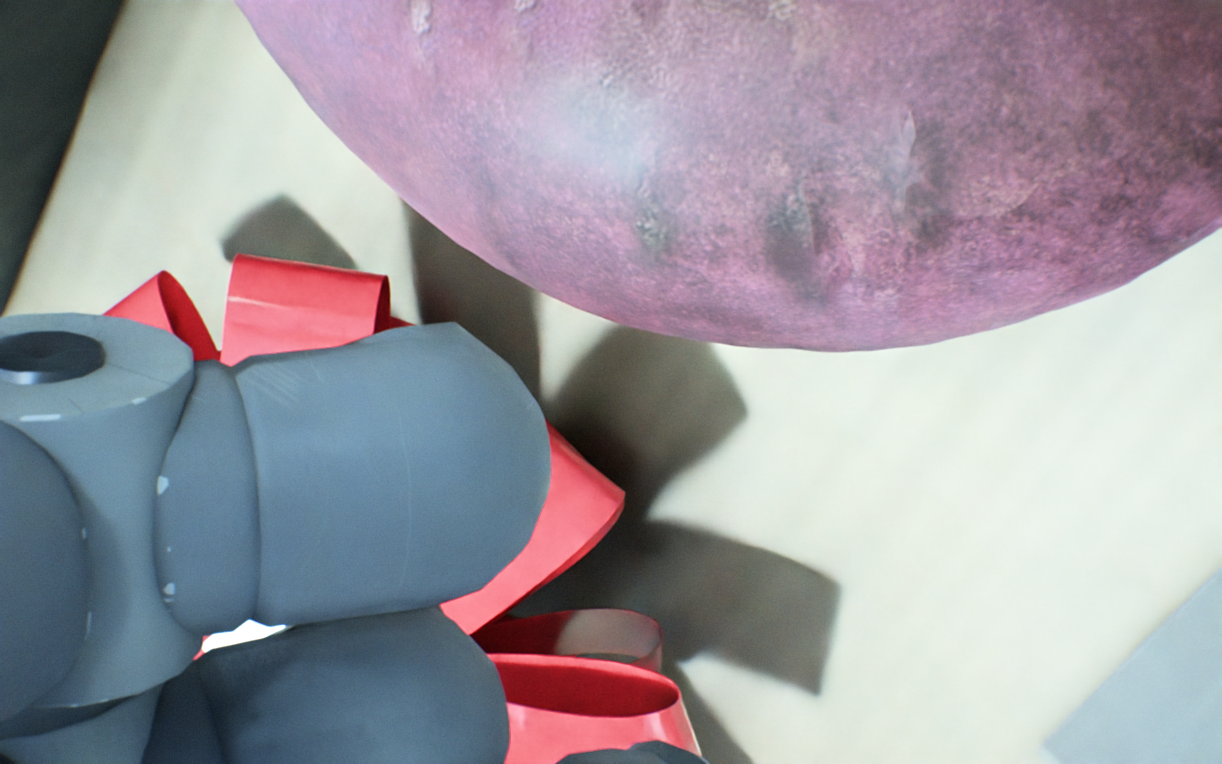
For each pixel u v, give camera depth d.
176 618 0.159
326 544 0.159
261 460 0.157
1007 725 0.460
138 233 0.525
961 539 0.449
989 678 0.458
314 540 0.158
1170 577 0.430
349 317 0.456
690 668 0.494
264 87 0.491
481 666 0.177
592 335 0.474
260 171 0.500
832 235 0.348
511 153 0.358
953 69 0.339
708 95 0.345
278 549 0.158
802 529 0.466
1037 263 0.350
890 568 0.459
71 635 0.152
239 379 0.160
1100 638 0.442
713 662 0.490
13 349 0.159
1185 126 0.343
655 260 0.357
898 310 0.357
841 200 0.345
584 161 0.353
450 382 0.161
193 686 0.171
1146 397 0.418
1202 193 0.351
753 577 0.477
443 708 0.174
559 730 0.456
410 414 0.160
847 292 0.354
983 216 0.344
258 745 0.170
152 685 0.159
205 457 0.156
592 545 0.474
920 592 0.458
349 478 0.158
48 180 0.529
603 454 0.484
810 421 0.456
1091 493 0.431
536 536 0.449
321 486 0.158
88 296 0.541
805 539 0.467
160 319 0.482
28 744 0.165
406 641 0.175
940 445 0.443
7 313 0.556
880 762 0.479
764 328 0.365
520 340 0.483
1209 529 0.422
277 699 0.171
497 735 0.177
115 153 0.519
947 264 0.350
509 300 0.481
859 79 0.341
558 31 0.352
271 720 0.171
